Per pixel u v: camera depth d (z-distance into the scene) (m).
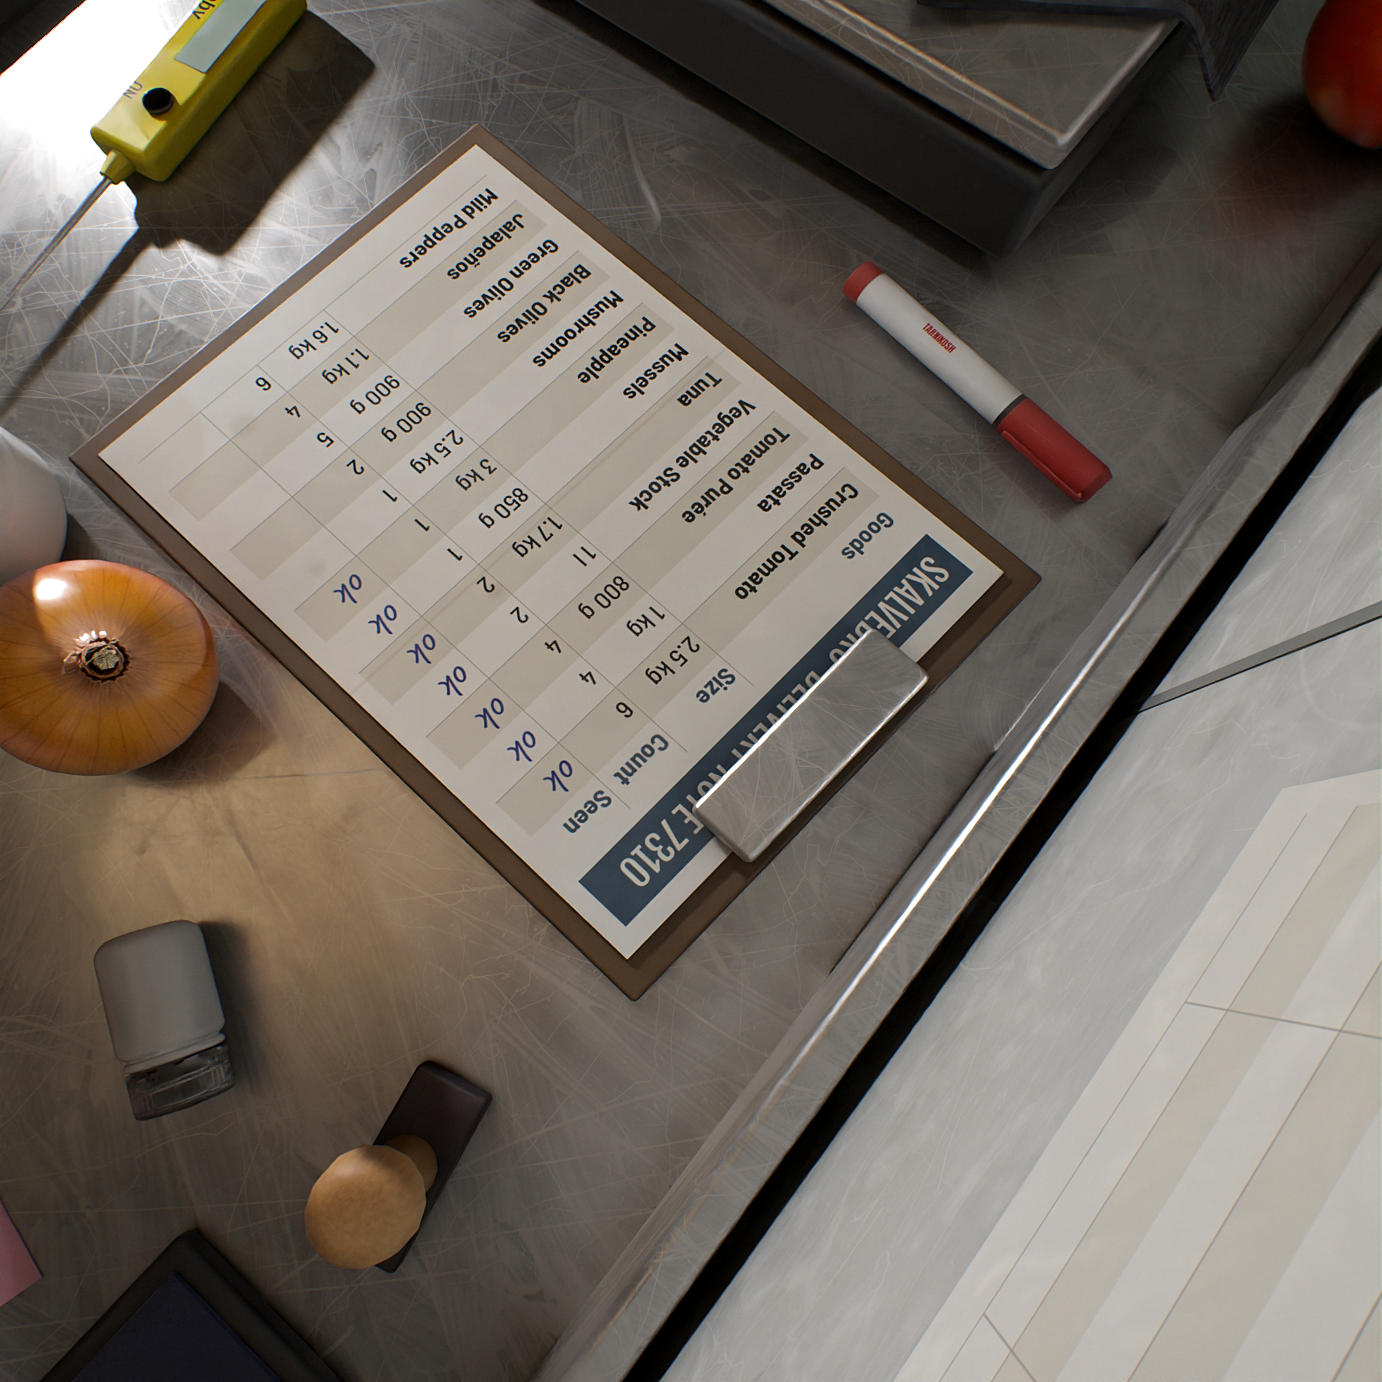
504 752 0.388
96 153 0.455
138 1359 0.335
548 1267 0.352
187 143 0.448
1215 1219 0.131
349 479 0.414
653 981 0.371
